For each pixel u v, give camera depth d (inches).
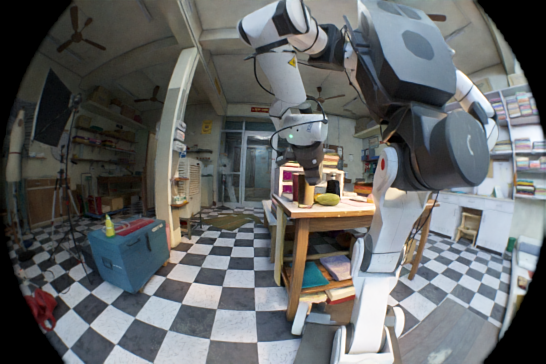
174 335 17.28
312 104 153.72
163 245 42.93
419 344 9.72
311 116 12.91
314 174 18.61
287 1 4.79
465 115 3.29
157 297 26.65
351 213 24.68
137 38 37.74
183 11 27.90
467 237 43.23
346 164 177.15
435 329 10.59
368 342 10.13
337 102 140.65
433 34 3.59
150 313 20.39
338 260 41.25
